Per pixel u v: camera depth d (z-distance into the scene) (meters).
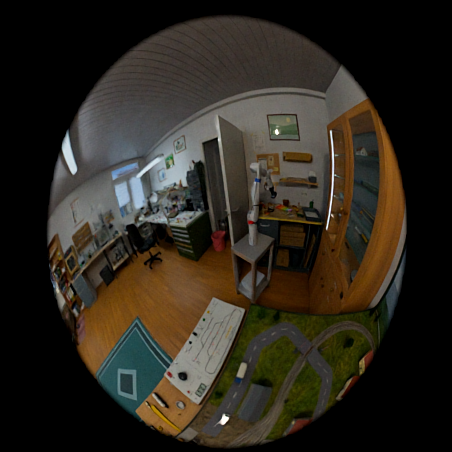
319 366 0.201
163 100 0.914
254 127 1.516
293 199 1.735
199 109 1.567
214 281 1.905
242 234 1.906
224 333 0.535
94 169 1.155
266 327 0.492
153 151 2.747
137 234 1.923
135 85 0.349
